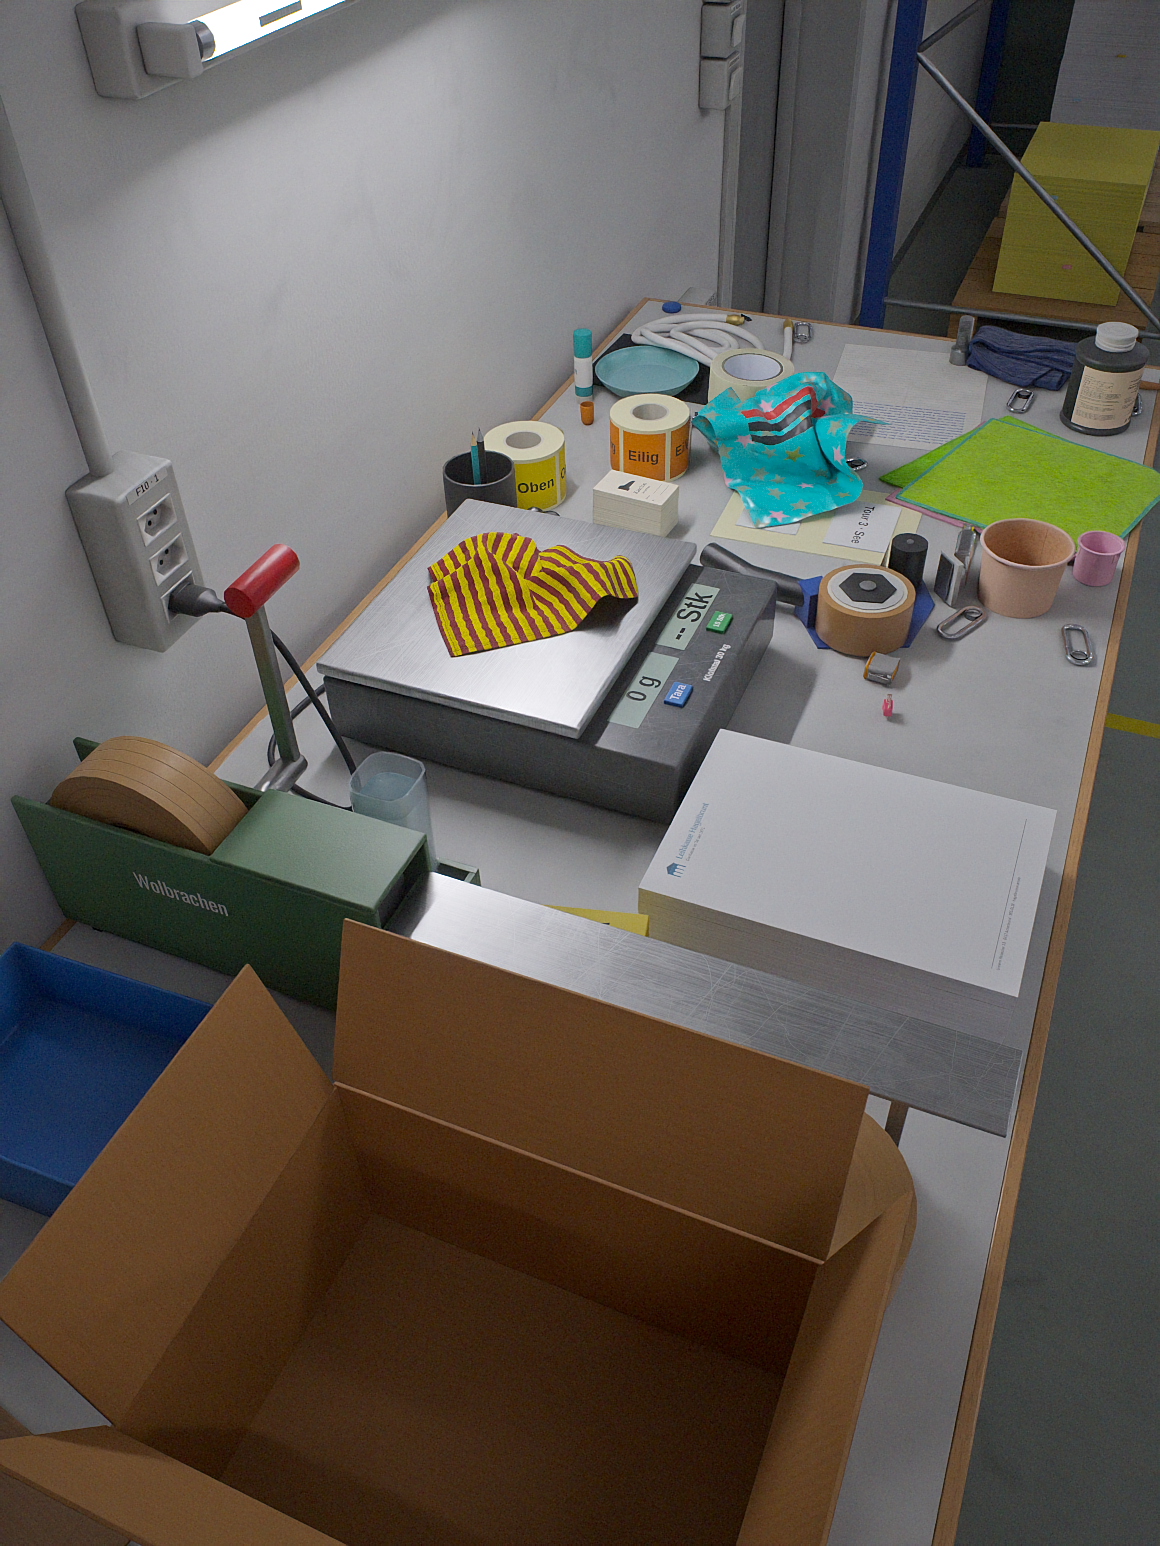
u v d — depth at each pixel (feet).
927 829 3.471
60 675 3.457
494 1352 2.666
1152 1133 6.101
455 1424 2.563
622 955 2.944
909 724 4.120
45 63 2.922
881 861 3.389
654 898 3.353
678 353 6.022
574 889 3.639
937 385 5.865
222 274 3.670
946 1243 2.822
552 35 5.194
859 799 3.566
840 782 3.620
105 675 3.626
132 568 3.378
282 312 3.976
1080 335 12.609
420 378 4.880
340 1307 2.748
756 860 3.407
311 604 4.552
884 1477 2.476
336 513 4.558
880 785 3.605
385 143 4.273
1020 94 16.150
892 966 3.155
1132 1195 5.870
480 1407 2.585
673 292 7.357
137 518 3.323
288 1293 2.586
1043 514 4.976
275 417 4.077
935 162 14.768
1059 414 5.599
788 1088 2.170
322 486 4.430
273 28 3.247
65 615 3.418
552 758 3.778
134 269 3.342
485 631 3.982
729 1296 2.470
